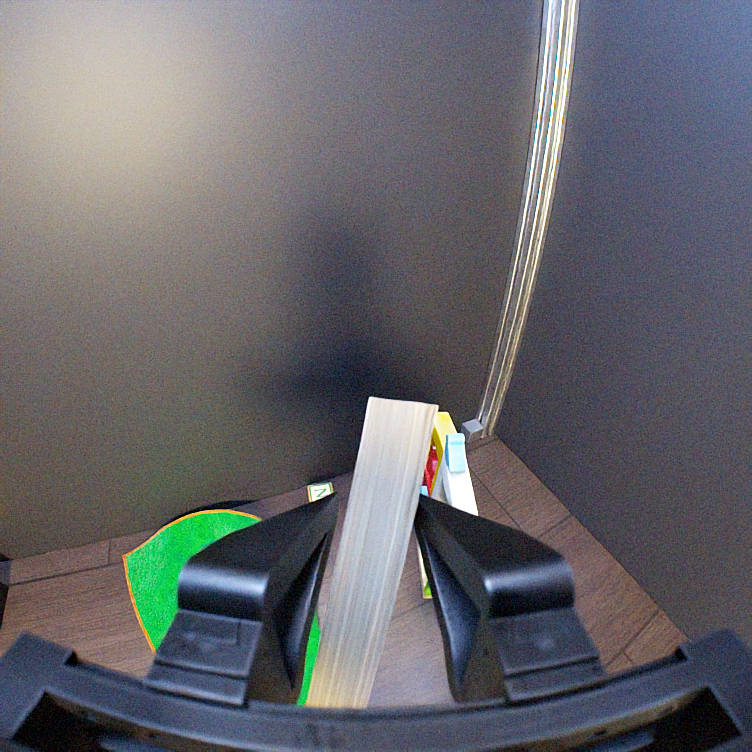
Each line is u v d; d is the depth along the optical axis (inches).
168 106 8.23
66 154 7.53
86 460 13.03
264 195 11.14
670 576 12.48
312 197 11.89
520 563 2.52
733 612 9.39
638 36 8.48
